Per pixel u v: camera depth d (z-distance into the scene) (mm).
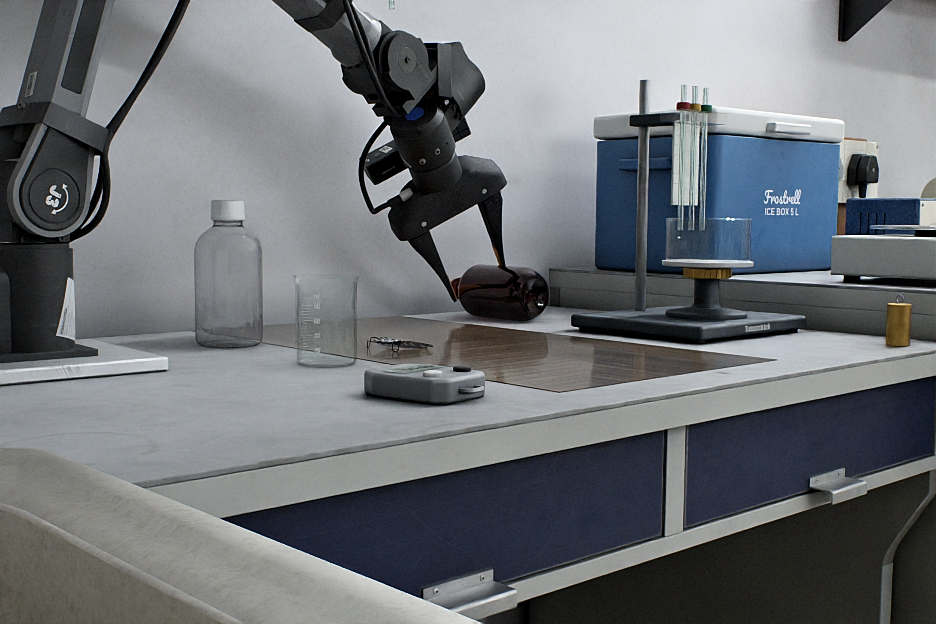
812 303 1241
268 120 1235
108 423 662
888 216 1606
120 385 805
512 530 718
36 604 382
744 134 1389
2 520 403
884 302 1180
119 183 1125
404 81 1106
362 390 791
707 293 1172
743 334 1127
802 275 1403
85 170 863
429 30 1379
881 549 1164
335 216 1305
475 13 1427
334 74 1289
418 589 668
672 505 830
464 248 1445
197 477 541
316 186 1284
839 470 990
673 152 1179
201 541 348
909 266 1203
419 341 1087
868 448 1026
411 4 1357
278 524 597
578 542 763
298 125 1262
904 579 1181
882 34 2121
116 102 1116
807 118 1469
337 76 1292
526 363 934
